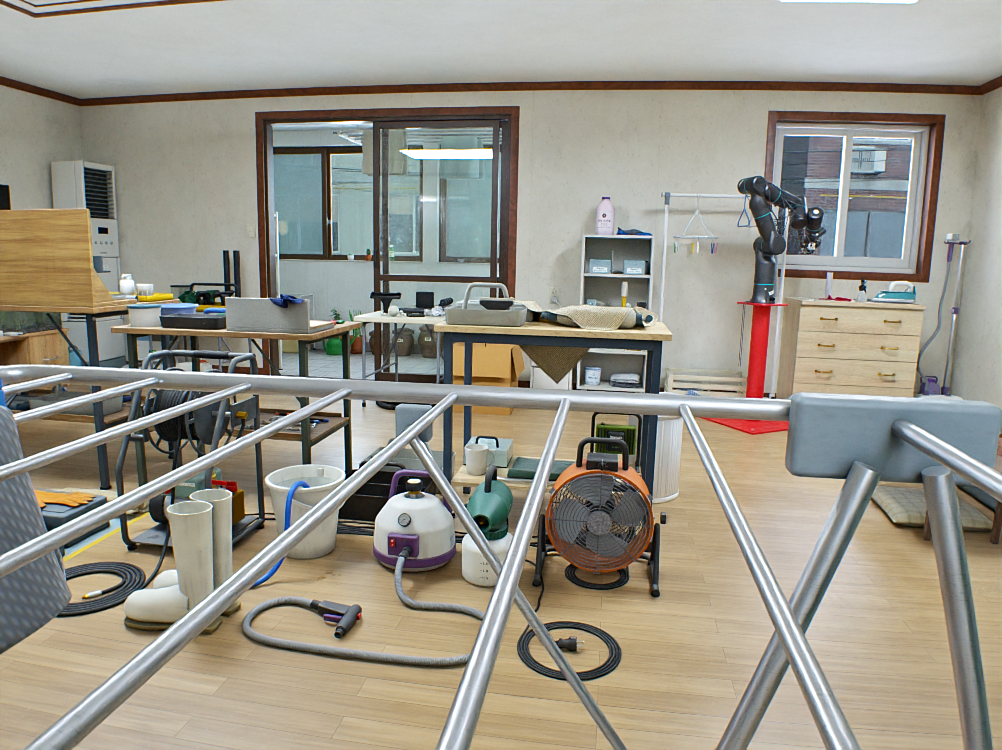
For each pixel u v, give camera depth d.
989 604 2.006
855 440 0.439
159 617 1.774
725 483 0.308
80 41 3.859
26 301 2.719
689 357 5.005
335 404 4.615
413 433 0.393
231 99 5.209
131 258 5.576
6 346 4.617
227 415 2.306
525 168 4.955
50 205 5.190
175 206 5.435
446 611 1.951
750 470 3.343
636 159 4.823
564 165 4.909
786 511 2.791
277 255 5.743
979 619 1.919
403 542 2.126
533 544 2.421
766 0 3.122
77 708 0.144
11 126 4.765
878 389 4.414
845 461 0.442
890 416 0.433
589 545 2.104
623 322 2.410
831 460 0.444
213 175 5.338
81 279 2.659
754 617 1.942
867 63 4.020
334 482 2.241
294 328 2.585
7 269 2.708
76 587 2.000
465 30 3.710
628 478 2.082
